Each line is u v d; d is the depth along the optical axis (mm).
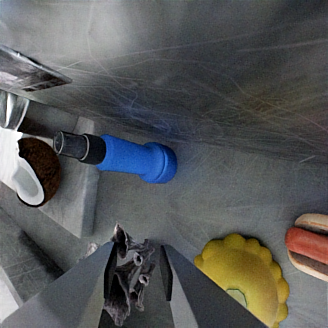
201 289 59
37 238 471
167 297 74
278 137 108
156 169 224
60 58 68
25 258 396
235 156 211
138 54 56
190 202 238
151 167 219
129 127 211
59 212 355
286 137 104
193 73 61
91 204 328
